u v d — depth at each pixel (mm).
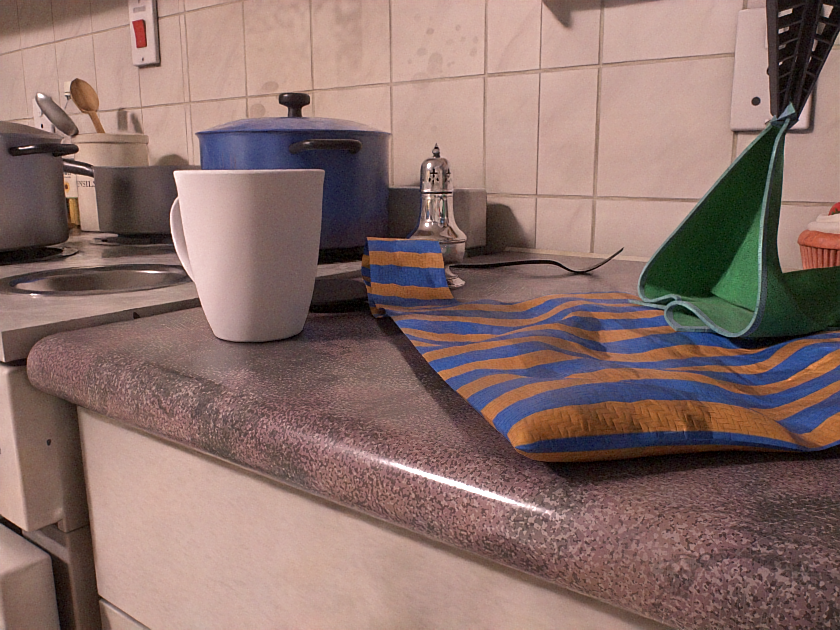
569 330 411
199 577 419
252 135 721
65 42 1458
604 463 257
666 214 788
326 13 1030
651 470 250
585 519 230
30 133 761
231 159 736
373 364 387
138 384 377
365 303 560
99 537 487
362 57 1004
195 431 346
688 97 754
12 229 758
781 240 723
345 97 1035
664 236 794
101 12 1365
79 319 484
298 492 351
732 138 734
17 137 750
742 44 706
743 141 729
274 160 724
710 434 249
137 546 457
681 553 211
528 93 863
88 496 487
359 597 337
